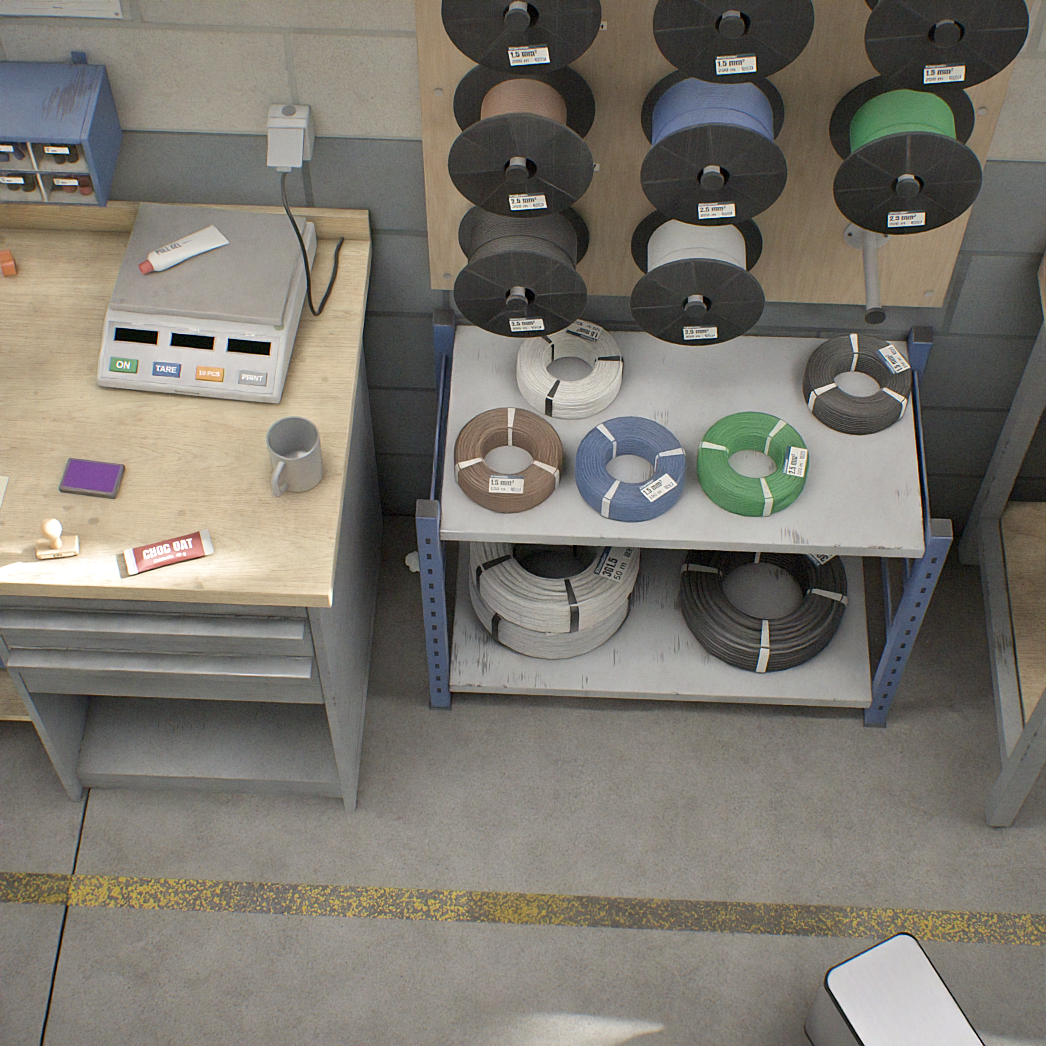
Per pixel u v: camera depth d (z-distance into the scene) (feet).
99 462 9.506
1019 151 9.702
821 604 11.795
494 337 11.024
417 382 11.601
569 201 9.307
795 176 9.809
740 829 11.623
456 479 10.393
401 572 12.642
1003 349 11.092
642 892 11.389
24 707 11.326
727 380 10.860
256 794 11.729
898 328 10.968
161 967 11.105
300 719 11.768
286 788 11.632
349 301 10.155
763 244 10.269
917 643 12.367
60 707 11.147
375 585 12.419
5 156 9.348
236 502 9.424
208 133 9.840
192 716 11.774
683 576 11.939
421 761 11.864
